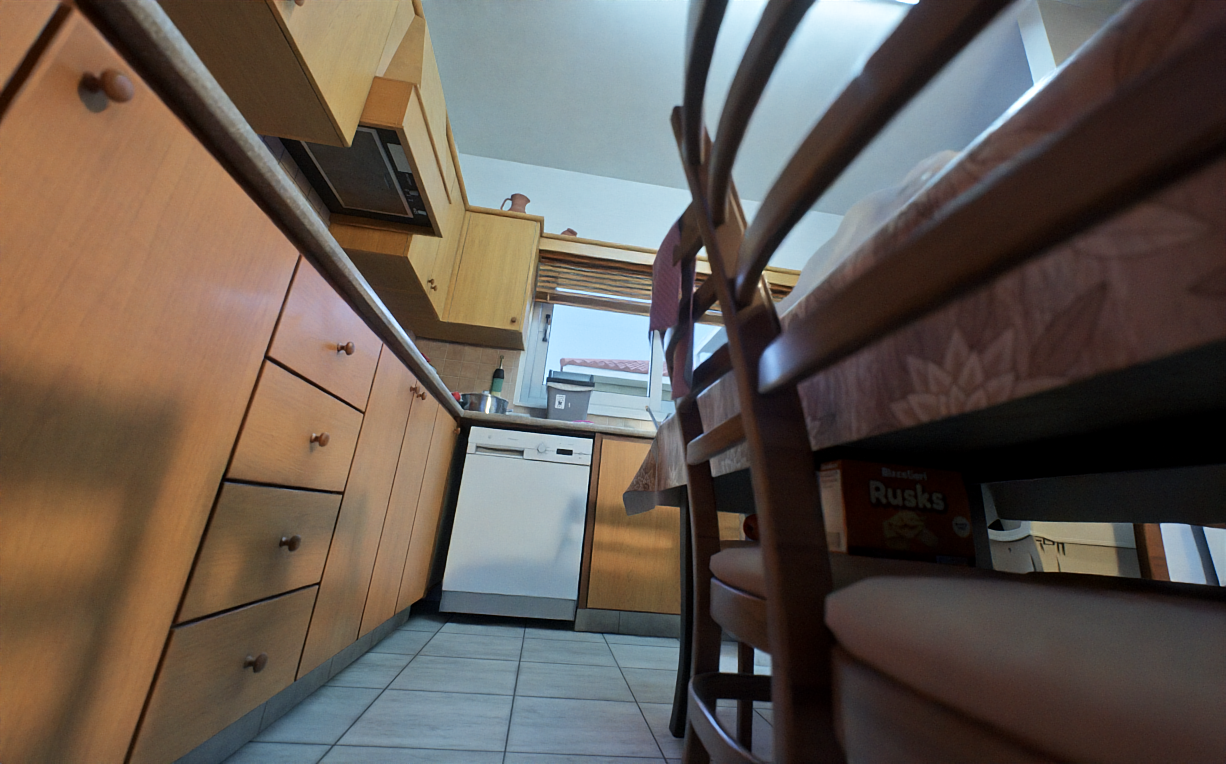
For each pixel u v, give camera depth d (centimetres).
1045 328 30.4
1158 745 13.8
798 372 28.6
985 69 260.1
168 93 55.8
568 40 264.8
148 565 59.0
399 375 141.7
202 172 59.6
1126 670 15.4
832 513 68.5
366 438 122.7
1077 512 121.7
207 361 64.5
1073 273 29.3
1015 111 33.6
